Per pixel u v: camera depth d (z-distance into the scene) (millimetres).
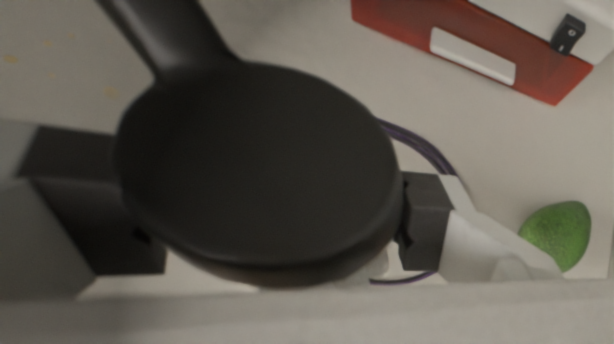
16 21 195
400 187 68
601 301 61
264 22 237
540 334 51
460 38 247
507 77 263
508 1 212
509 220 324
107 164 54
